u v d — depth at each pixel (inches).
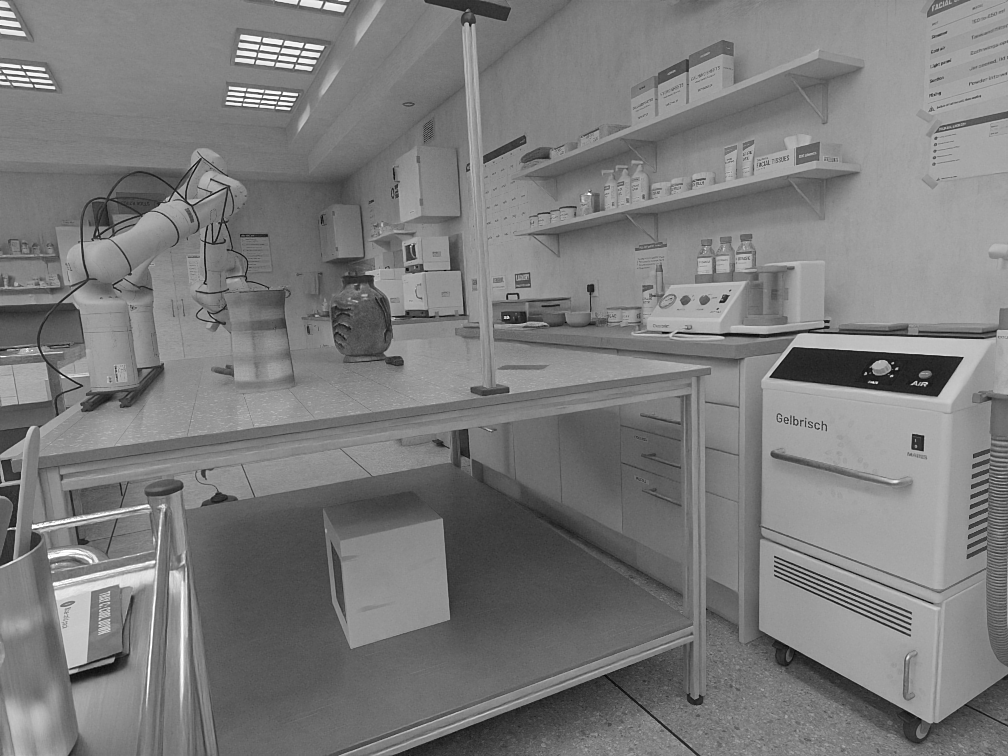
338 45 164.04
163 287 235.57
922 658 50.18
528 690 50.20
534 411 47.50
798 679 62.25
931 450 47.68
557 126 125.85
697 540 56.67
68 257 51.58
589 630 57.05
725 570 69.89
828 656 57.99
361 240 260.58
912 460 49.04
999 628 48.51
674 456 75.15
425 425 44.06
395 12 134.19
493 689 49.30
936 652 49.34
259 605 65.28
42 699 10.20
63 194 235.10
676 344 70.39
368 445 173.01
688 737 55.13
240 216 265.50
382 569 56.58
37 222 232.20
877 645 53.51
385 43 150.13
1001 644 48.97
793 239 81.25
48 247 230.59
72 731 10.93
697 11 90.81
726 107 83.82
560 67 122.54
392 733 45.26
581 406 49.36
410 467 148.14
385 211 231.08
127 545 108.18
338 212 254.78
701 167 93.63
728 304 71.47
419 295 171.05
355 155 230.93
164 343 237.72
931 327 54.87
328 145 224.05
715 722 56.82
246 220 266.81
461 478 106.66
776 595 62.54
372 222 247.26
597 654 53.25
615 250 114.09
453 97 167.52
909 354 51.74
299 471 150.00
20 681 9.85
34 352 105.14
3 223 227.43
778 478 60.64
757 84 74.66
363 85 178.55
